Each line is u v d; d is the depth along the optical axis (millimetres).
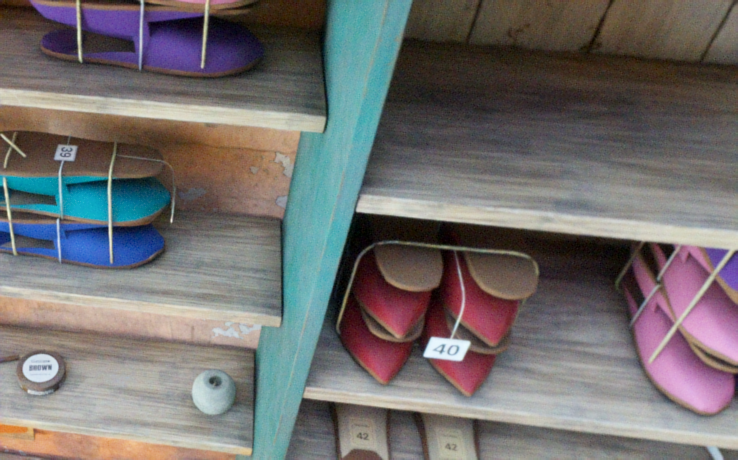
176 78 842
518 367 923
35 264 1064
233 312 1007
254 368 1352
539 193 706
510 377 911
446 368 896
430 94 828
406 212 706
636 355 940
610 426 870
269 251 1092
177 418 1249
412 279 807
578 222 688
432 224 871
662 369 893
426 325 931
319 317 809
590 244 1086
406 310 842
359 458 1062
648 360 916
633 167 739
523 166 736
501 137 771
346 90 705
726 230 674
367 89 624
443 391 895
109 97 812
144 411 1258
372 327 862
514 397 890
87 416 1249
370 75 615
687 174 732
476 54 894
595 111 810
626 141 770
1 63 859
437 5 887
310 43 905
